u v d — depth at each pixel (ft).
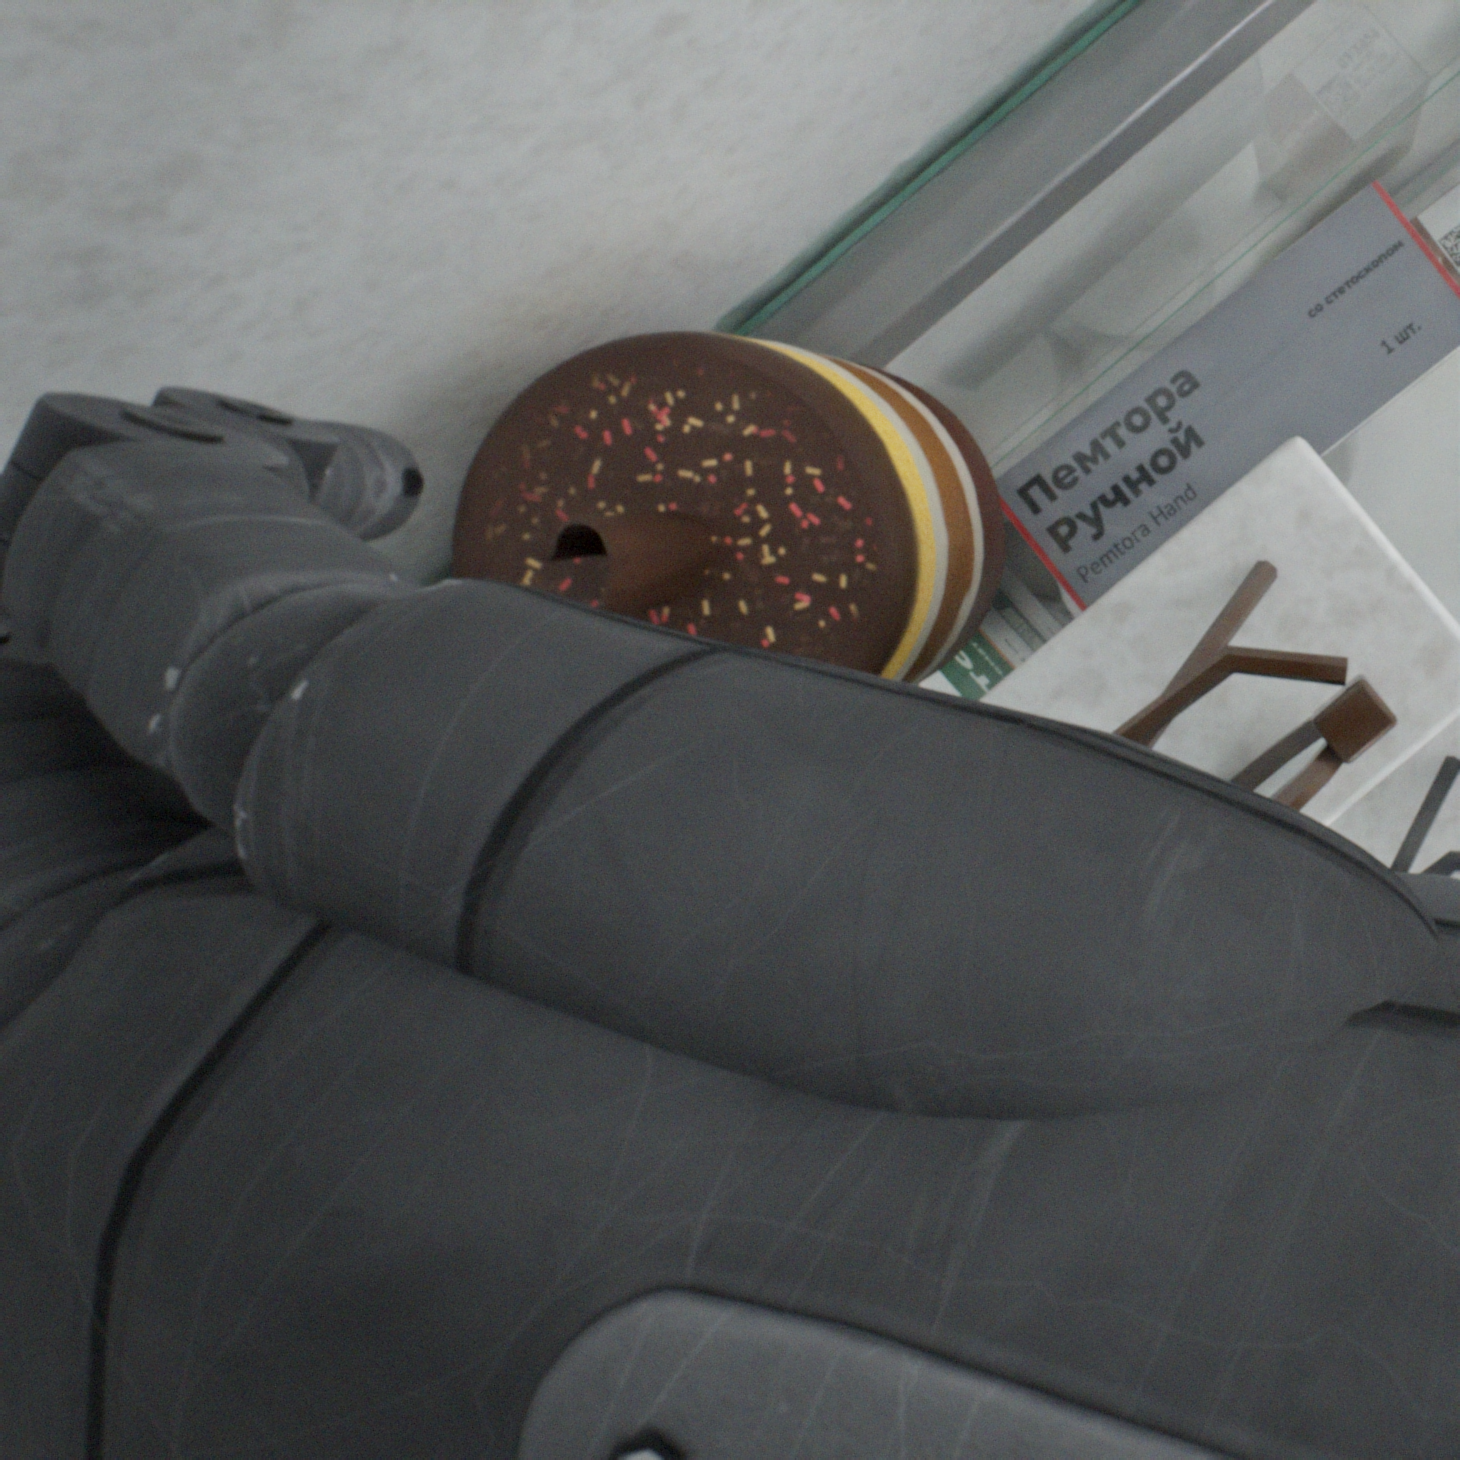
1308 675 0.527
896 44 0.819
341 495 0.303
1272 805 0.195
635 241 0.795
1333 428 1.500
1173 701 0.528
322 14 0.494
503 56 0.582
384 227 0.621
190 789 0.172
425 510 0.897
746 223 0.877
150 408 0.240
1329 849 0.189
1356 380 1.500
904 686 0.193
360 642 0.169
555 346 0.833
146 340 0.572
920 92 0.897
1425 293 1.499
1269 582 0.628
